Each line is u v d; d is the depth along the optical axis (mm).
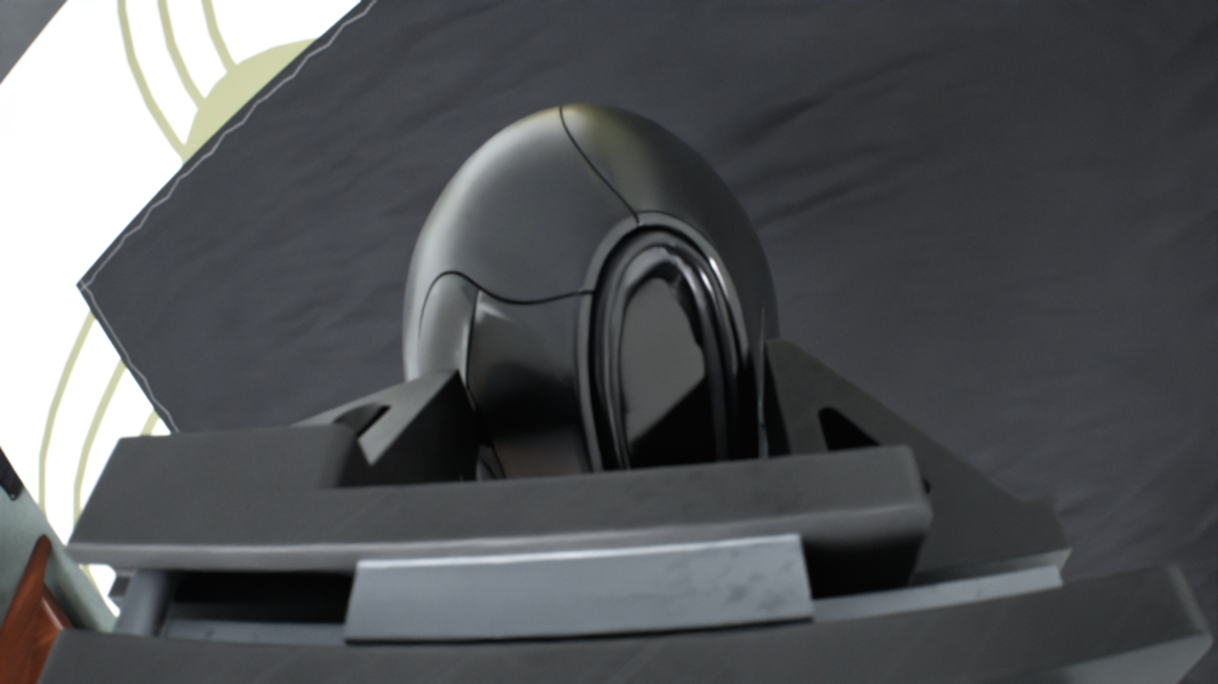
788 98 467
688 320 121
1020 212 461
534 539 67
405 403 109
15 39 678
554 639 63
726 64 467
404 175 497
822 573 71
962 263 470
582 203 120
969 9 446
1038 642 53
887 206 470
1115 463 477
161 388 538
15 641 1232
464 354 131
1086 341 468
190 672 59
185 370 534
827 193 473
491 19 477
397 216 501
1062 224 459
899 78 458
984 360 477
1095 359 469
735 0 461
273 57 495
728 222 140
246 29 494
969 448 486
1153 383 466
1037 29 443
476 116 487
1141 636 51
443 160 493
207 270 521
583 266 111
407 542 68
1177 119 440
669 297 120
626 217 116
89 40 507
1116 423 473
